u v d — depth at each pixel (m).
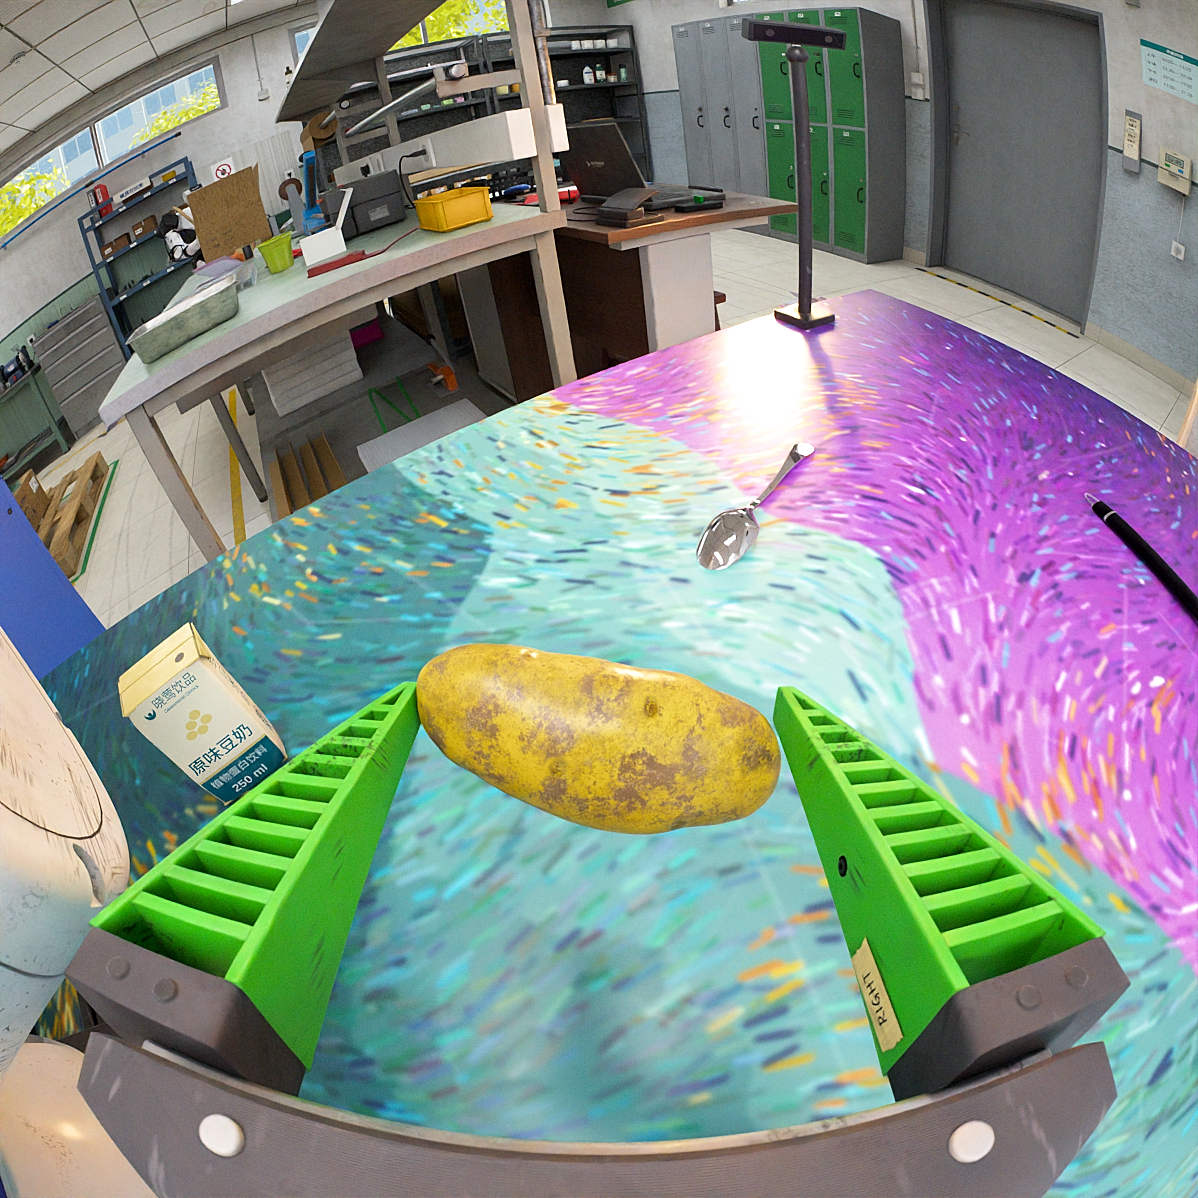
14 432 3.113
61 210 2.372
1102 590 0.350
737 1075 0.198
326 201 1.096
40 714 0.127
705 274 1.254
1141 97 1.117
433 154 1.094
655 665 0.363
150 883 0.074
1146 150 1.329
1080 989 0.054
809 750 0.138
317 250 1.038
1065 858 0.233
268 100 2.945
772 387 0.586
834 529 0.427
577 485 0.499
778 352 0.646
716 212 1.125
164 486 0.852
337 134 1.950
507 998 0.236
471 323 2.106
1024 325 2.445
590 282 1.447
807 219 0.606
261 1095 0.051
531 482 0.510
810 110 2.671
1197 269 1.485
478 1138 0.053
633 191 1.060
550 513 0.477
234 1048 0.053
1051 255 2.425
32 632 0.566
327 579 0.457
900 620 0.362
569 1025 0.224
